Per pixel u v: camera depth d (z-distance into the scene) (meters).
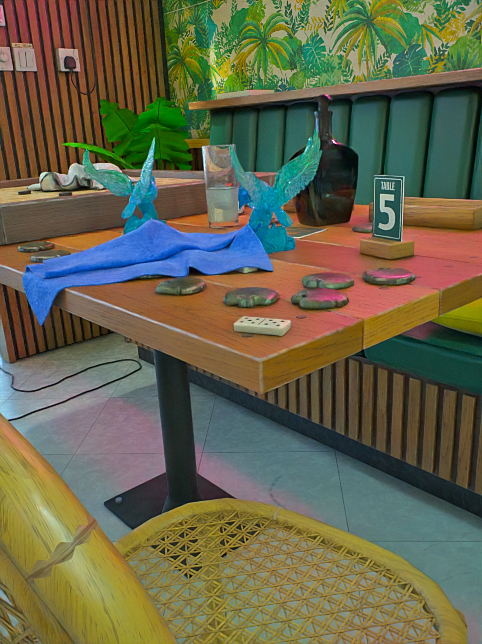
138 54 2.685
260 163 2.288
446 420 1.354
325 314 0.559
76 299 0.693
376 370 1.492
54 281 0.739
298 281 0.685
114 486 1.615
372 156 1.897
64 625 0.185
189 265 0.732
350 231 0.992
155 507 1.498
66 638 0.204
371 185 1.916
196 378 2.225
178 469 1.395
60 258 0.816
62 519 0.184
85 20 2.478
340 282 0.642
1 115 2.332
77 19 2.455
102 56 2.574
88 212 1.124
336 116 1.984
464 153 1.668
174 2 2.632
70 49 2.427
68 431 1.934
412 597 0.609
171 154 2.477
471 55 1.703
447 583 1.215
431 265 0.728
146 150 2.439
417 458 1.456
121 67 2.643
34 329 2.621
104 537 0.195
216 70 2.533
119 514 1.477
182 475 1.400
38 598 0.203
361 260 0.774
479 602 1.163
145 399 2.140
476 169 1.647
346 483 1.573
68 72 2.475
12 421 2.025
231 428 1.898
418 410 1.410
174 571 1.288
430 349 1.321
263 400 1.944
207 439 1.838
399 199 0.758
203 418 1.975
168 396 1.335
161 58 2.752
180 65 2.708
